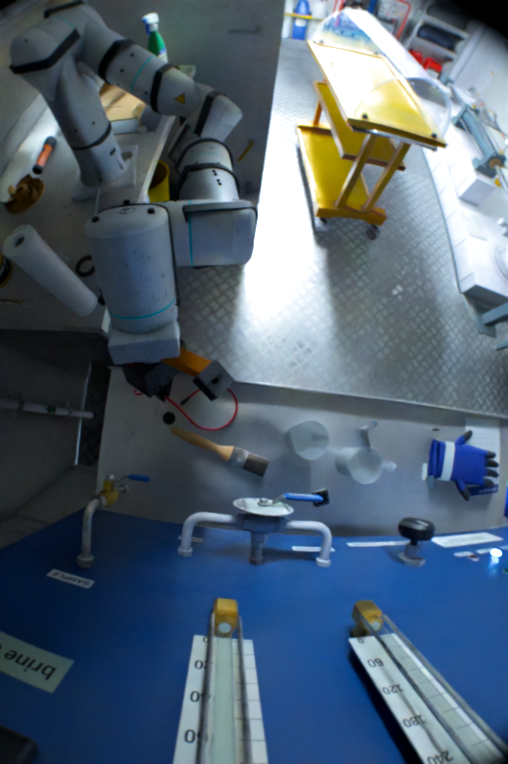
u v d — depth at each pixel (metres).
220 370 0.383
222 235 0.341
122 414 0.607
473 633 0.182
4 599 0.192
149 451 0.598
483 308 1.566
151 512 0.581
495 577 0.287
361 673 0.162
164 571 0.333
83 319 0.593
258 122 1.132
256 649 0.200
